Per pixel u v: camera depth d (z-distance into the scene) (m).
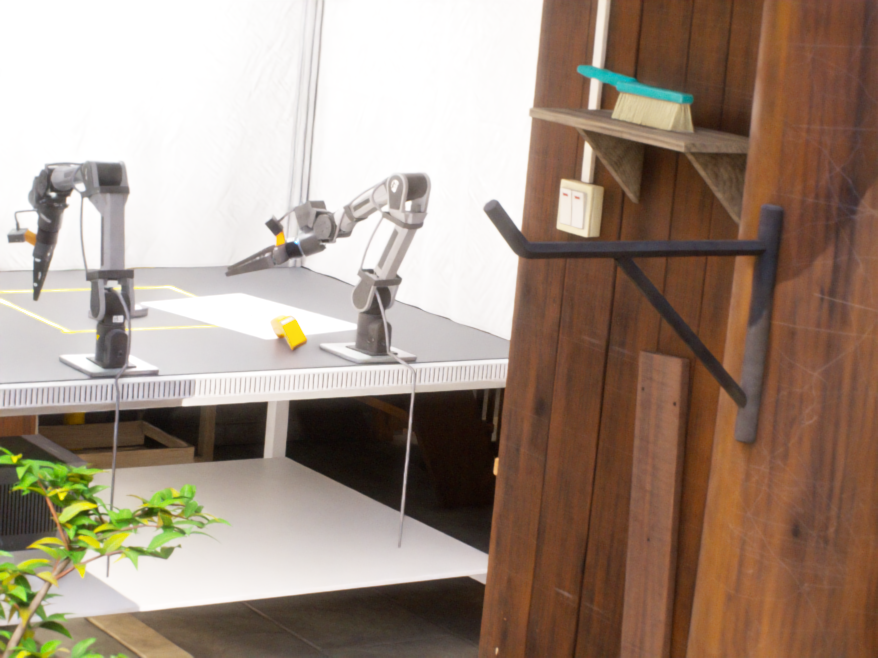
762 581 1.670
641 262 3.941
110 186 4.992
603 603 4.064
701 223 3.805
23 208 6.085
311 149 6.479
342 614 6.021
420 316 5.947
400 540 5.380
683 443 3.859
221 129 6.339
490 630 4.353
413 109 6.047
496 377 5.484
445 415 7.036
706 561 1.725
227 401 5.142
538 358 4.196
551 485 4.177
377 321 5.365
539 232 4.178
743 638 1.686
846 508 1.640
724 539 1.699
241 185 6.425
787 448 1.648
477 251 5.839
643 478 3.926
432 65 5.975
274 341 5.479
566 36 4.087
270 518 5.978
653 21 3.884
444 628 5.985
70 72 6.062
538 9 5.583
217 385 5.071
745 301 1.673
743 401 1.657
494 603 4.340
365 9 6.215
